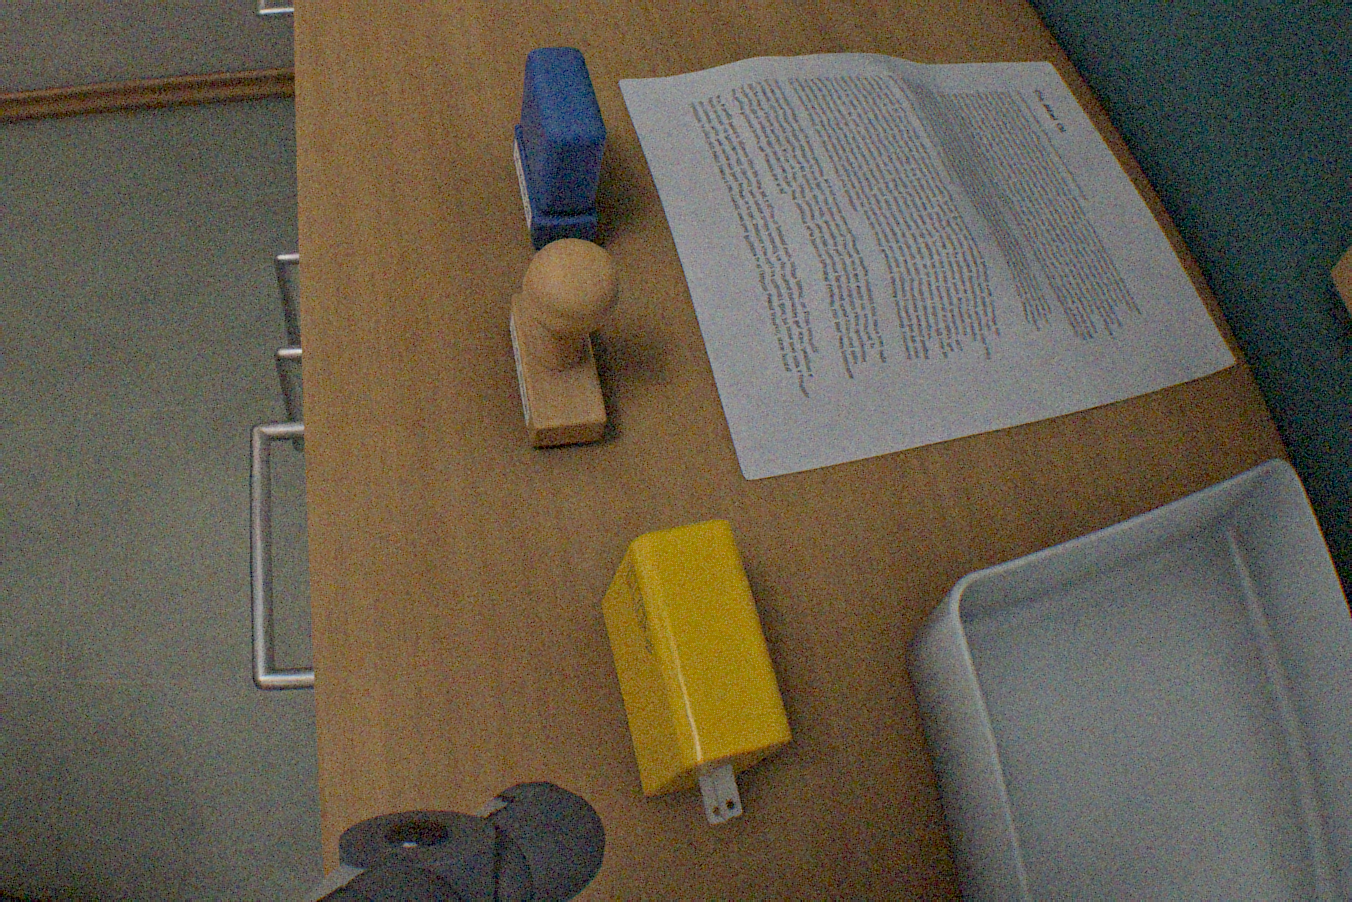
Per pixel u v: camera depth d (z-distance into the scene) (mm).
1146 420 338
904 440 347
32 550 1266
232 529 1284
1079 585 291
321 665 309
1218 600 276
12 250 1611
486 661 307
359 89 486
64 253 1602
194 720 1114
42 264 1589
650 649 259
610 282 319
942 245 383
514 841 105
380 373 382
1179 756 240
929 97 457
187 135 1765
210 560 1256
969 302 373
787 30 507
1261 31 330
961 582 260
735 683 240
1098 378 354
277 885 975
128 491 1324
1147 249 397
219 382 1434
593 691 297
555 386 352
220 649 1175
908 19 513
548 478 350
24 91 1780
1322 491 290
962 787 238
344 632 316
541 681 301
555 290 317
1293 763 221
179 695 1135
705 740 231
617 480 347
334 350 390
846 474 341
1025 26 510
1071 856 228
